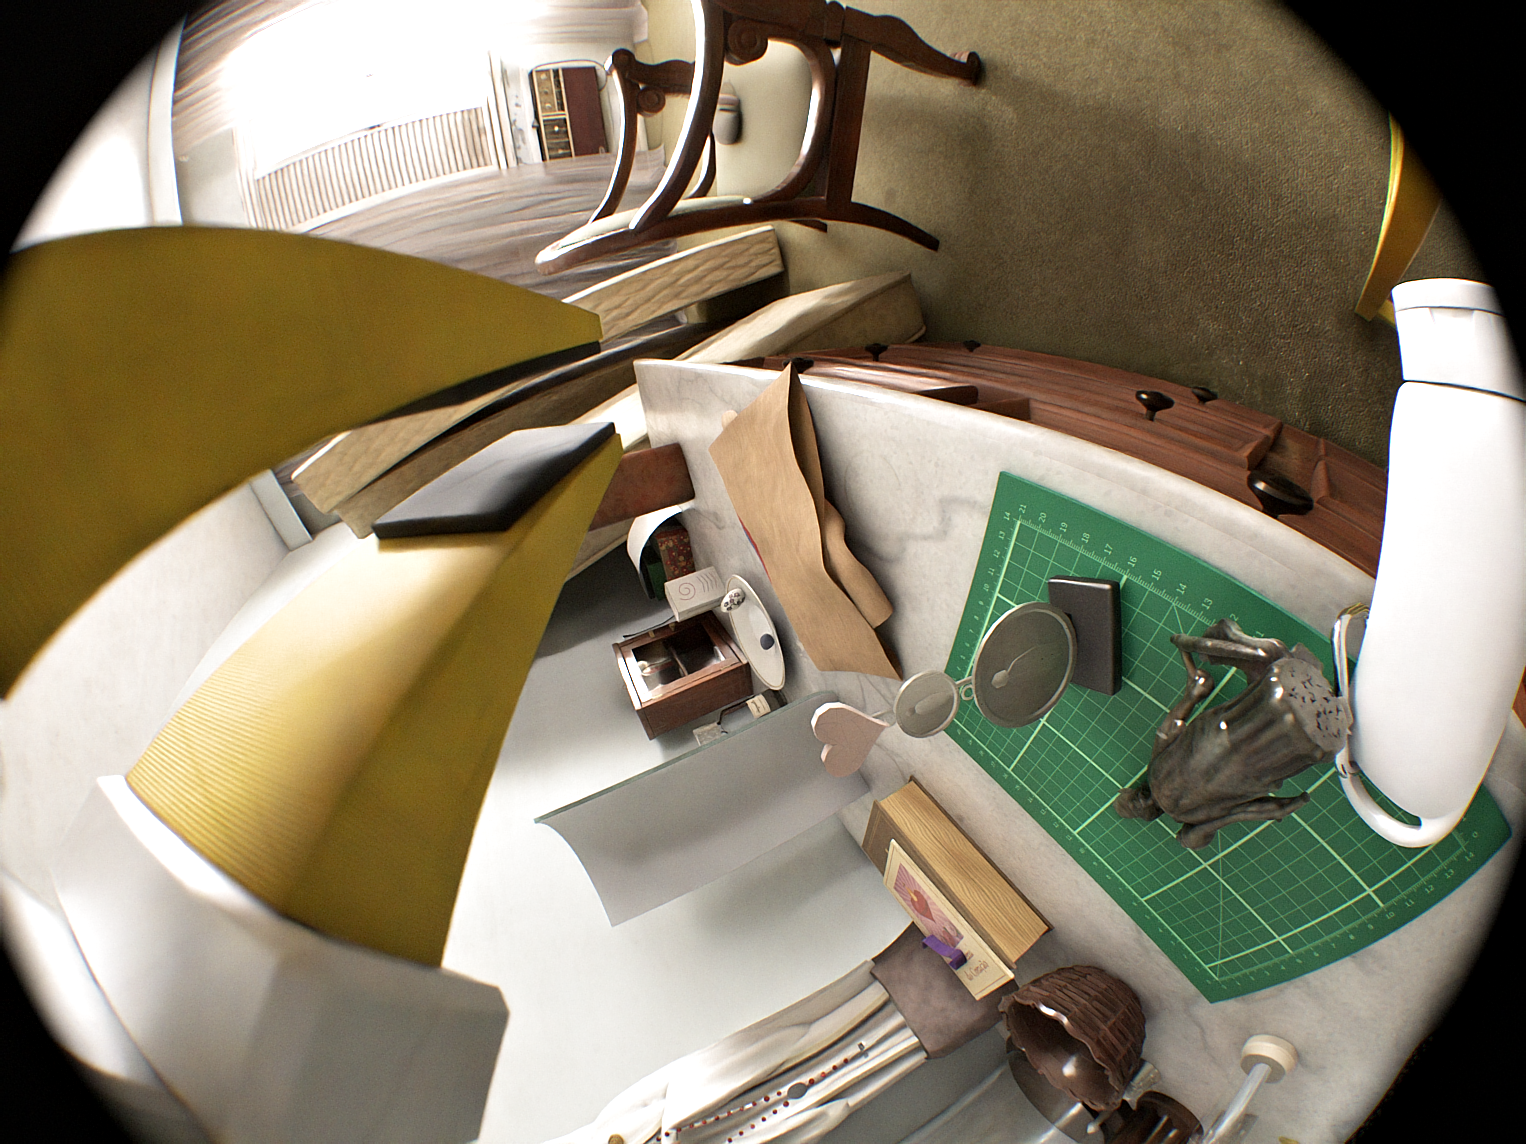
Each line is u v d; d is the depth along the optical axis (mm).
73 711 397
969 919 228
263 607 1297
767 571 387
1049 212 541
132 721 631
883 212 683
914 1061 243
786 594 369
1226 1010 90
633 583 1083
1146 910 138
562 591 1089
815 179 617
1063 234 545
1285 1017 59
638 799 339
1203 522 95
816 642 366
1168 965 127
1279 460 256
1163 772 107
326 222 1213
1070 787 174
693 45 1003
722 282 1230
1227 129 195
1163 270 429
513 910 469
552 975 404
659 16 1017
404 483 1266
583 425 58
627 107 632
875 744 363
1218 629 89
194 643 1010
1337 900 53
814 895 471
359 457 1011
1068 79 340
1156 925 132
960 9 363
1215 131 214
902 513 230
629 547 773
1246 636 78
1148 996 137
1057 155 459
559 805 599
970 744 238
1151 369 532
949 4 368
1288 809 66
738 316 1729
